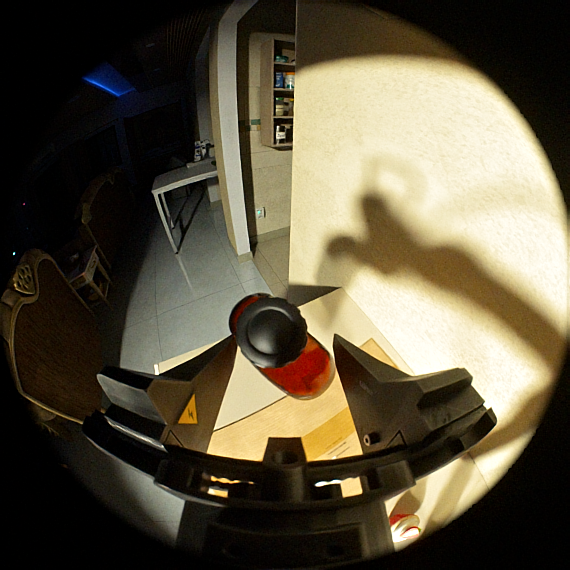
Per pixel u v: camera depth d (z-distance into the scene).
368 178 0.289
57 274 0.687
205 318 1.428
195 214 2.590
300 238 0.598
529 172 0.055
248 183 1.576
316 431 0.265
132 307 1.454
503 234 0.121
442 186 0.179
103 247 1.428
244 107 1.063
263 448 0.243
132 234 2.328
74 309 0.782
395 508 0.132
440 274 0.231
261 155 1.434
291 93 1.048
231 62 0.623
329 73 0.216
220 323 1.404
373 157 0.258
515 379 0.111
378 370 0.074
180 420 0.054
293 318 0.082
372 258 0.358
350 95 0.219
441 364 0.258
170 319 1.402
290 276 0.786
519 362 0.109
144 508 0.346
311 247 0.558
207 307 1.498
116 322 1.327
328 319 0.424
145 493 0.450
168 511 0.403
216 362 0.088
